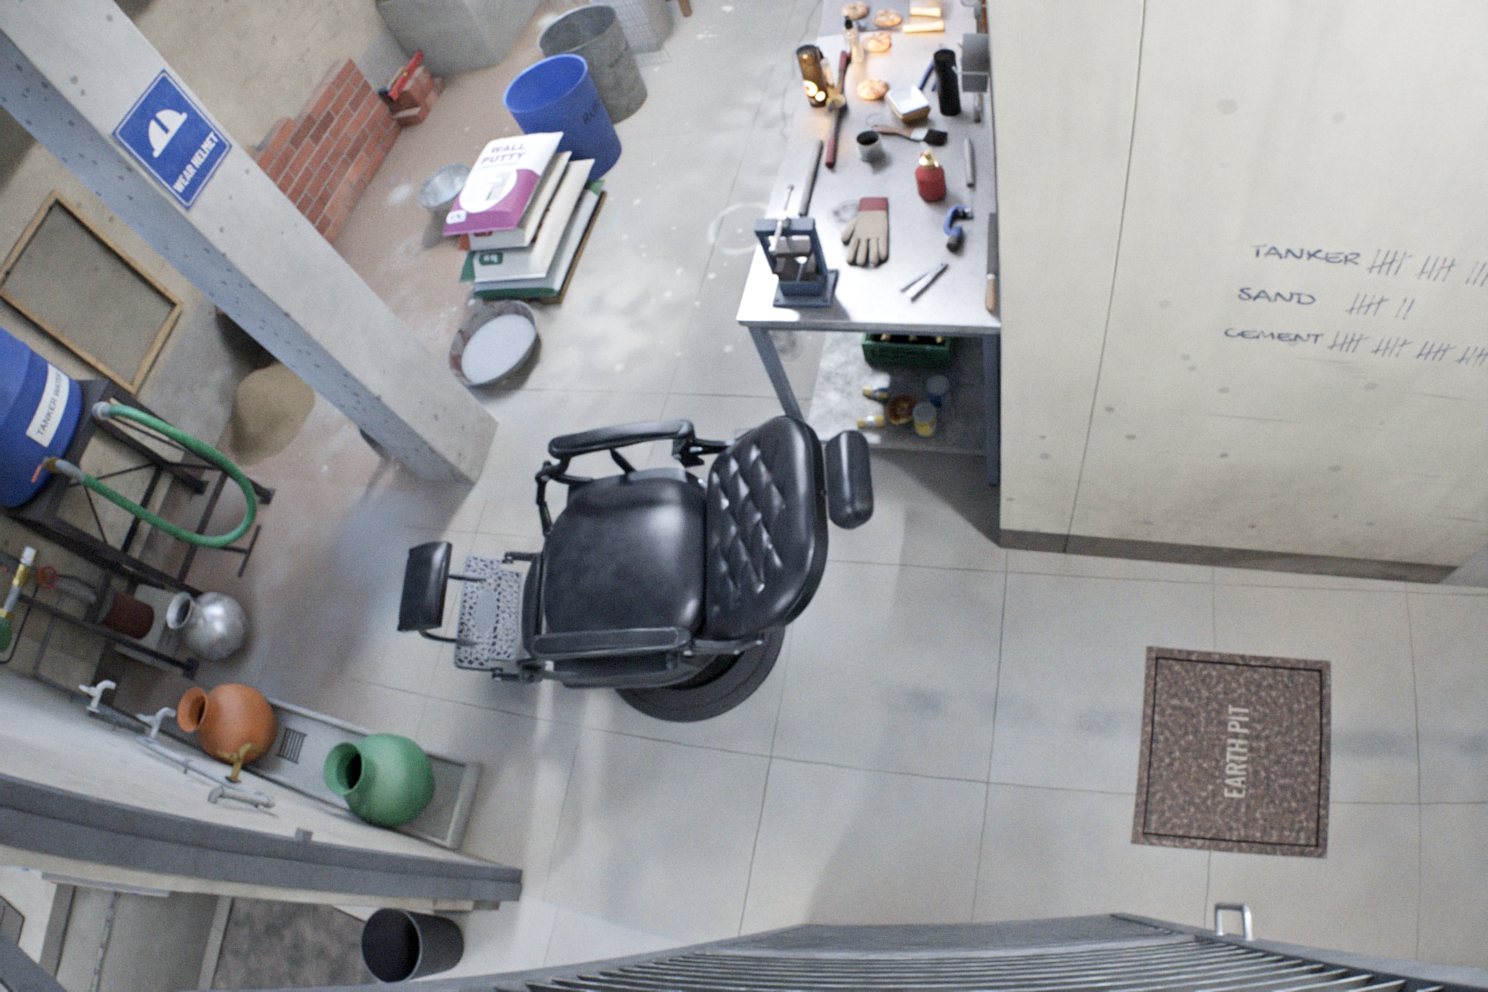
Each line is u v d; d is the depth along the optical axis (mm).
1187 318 1367
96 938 2050
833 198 2142
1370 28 777
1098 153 1097
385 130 4395
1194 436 1698
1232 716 2086
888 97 2236
